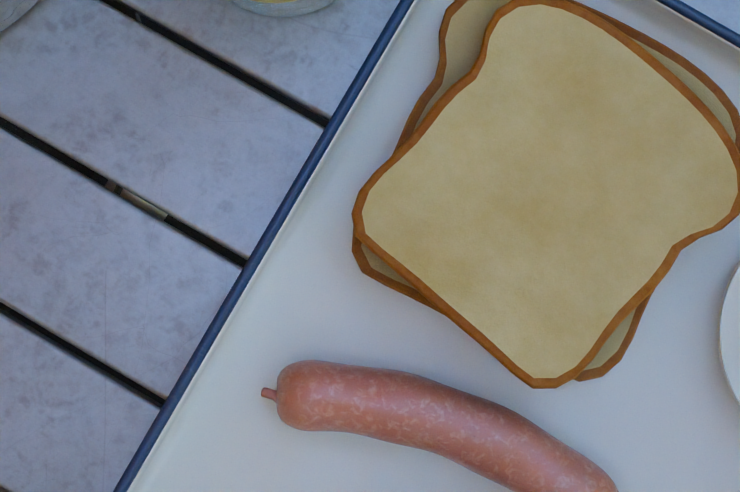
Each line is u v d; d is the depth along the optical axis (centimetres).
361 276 56.8
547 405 56.3
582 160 54.0
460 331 56.6
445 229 54.0
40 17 57.9
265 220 57.3
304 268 56.9
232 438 56.7
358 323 56.7
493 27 54.3
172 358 57.2
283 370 55.2
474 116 54.2
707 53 56.7
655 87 54.0
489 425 54.1
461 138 54.2
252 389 56.7
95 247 57.5
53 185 57.6
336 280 56.8
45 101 57.8
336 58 57.5
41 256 57.5
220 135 57.5
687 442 56.1
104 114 57.7
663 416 56.2
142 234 57.4
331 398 54.3
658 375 56.3
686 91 54.0
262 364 56.8
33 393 57.3
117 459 57.1
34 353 57.3
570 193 54.0
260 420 56.7
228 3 57.7
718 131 53.9
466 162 54.1
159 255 57.4
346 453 56.5
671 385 56.2
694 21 55.5
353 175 57.0
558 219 53.9
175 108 57.6
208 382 56.7
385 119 57.0
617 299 53.7
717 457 56.0
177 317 57.2
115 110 57.7
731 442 56.1
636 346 56.3
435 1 57.1
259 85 79.1
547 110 54.1
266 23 57.6
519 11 54.3
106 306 57.3
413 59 57.1
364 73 55.6
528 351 53.8
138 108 57.6
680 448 56.1
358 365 56.6
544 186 54.0
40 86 57.8
